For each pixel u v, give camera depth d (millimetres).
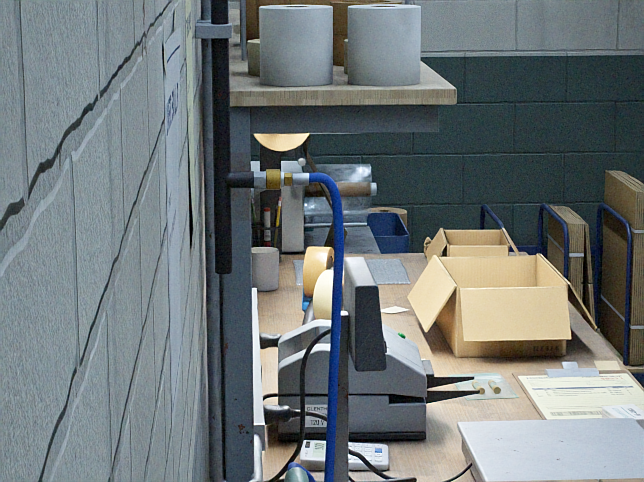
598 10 6364
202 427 2069
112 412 635
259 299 3818
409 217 6492
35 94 407
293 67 2168
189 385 1577
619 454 2524
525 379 3137
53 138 445
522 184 6489
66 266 474
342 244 2072
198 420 1884
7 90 357
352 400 2761
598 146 6474
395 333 2919
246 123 2154
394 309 3710
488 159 6461
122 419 687
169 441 1127
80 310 513
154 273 961
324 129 2178
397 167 6448
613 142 6474
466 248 3943
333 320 2095
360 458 2558
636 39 6395
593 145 6472
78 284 508
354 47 2186
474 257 3576
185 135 1564
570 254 6020
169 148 1183
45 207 425
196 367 1832
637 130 6469
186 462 1462
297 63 2167
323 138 6409
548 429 2647
